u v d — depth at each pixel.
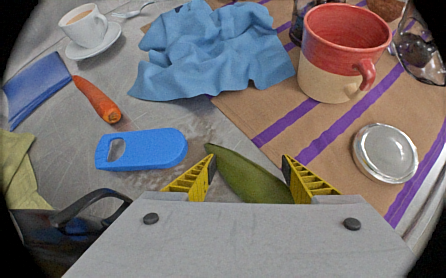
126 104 0.279
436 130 0.196
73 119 0.280
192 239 0.065
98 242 0.063
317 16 0.211
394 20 0.308
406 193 0.170
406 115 0.211
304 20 0.191
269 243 0.062
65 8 0.395
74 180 0.226
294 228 0.068
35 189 0.223
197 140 0.232
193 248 0.061
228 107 0.250
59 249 0.108
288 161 0.164
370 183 0.180
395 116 0.213
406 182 0.175
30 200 0.217
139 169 0.219
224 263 0.055
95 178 0.224
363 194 0.177
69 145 0.255
